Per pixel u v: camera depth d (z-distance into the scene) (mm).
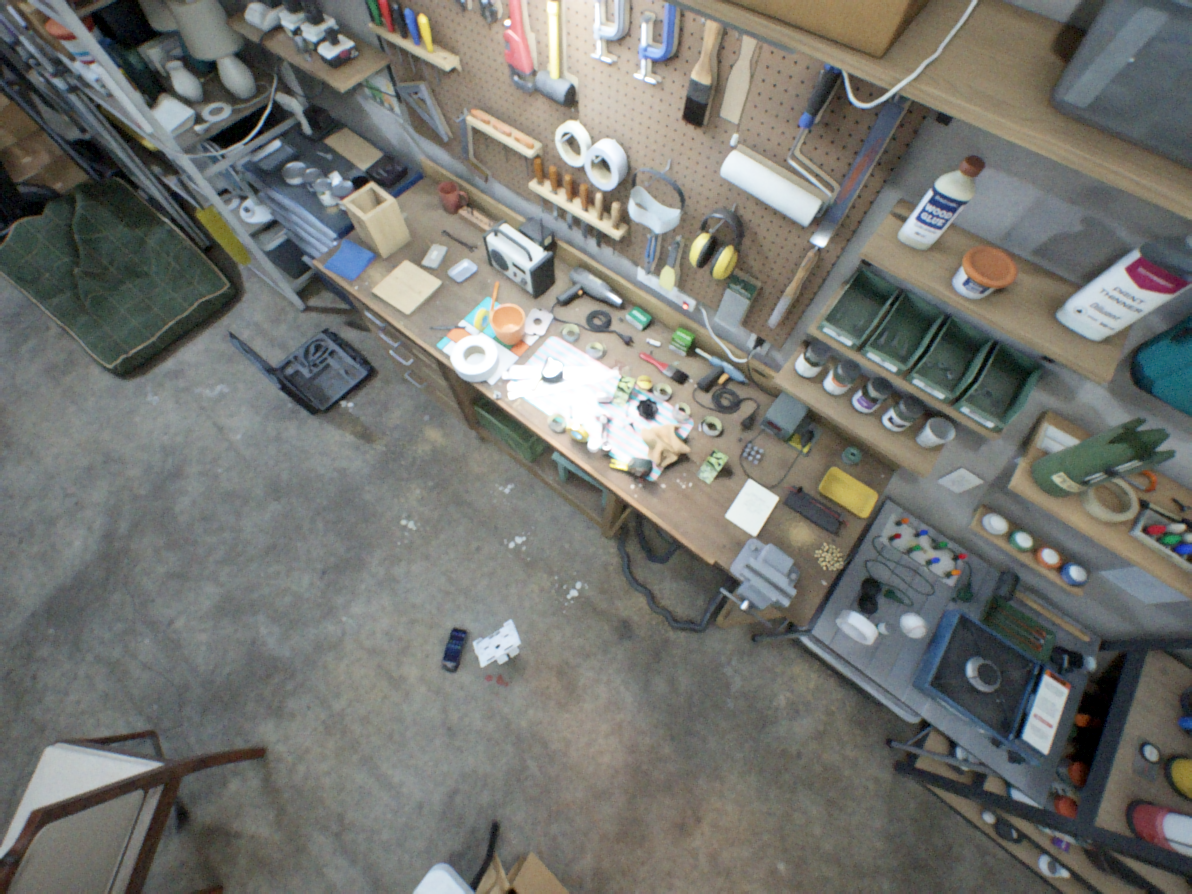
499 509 2457
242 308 2966
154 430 2633
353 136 2182
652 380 1699
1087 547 1352
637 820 1939
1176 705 1344
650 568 2340
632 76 1152
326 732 2061
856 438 1571
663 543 2389
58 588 2296
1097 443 929
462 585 2308
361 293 1853
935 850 1897
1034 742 1337
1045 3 697
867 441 1343
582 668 2164
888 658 1510
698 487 1541
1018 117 608
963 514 1576
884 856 1890
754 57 955
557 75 1245
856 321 1185
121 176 3272
